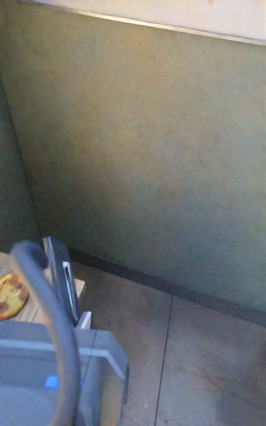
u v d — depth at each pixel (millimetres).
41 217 1580
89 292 1591
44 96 1114
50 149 1266
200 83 905
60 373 70
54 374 155
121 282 1649
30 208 1514
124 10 843
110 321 1484
